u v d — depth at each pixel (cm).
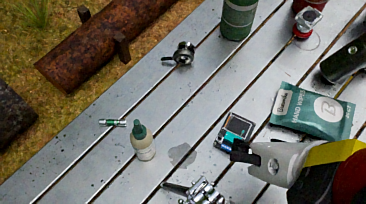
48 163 68.8
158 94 75.4
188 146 70.4
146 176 67.7
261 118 73.2
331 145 39.4
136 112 73.5
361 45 68.5
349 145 37.5
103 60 156.0
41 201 65.7
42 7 168.1
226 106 74.3
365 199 31.7
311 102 71.0
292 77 77.5
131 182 67.2
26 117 138.4
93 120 72.7
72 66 146.1
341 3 86.5
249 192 66.6
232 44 81.2
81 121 72.6
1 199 65.8
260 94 75.6
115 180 67.4
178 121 72.7
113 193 66.3
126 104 74.3
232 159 50.3
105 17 153.6
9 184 67.0
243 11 72.5
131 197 66.0
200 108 74.1
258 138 71.3
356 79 77.4
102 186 66.9
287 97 72.6
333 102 71.7
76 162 69.4
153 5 162.9
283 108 71.7
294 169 42.9
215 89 76.1
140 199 65.9
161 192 66.5
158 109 73.9
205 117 73.2
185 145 70.5
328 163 37.8
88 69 151.6
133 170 68.2
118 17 154.7
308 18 77.5
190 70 78.1
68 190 66.5
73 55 146.6
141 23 162.0
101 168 68.4
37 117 145.2
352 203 33.0
